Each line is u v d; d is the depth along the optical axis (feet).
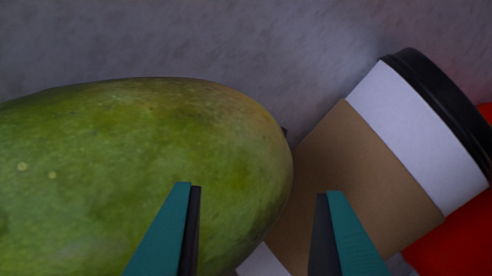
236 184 0.581
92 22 0.632
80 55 0.647
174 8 0.681
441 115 0.806
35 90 0.641
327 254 0.384
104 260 0.523
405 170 0.815
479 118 0.813
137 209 0.531
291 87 0.875
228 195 0.575
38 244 0.502
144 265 0.361
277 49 0.813
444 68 1.095
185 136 0.565
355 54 0.916
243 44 0.772
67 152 0.524
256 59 0.801
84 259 0.516
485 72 1.203
